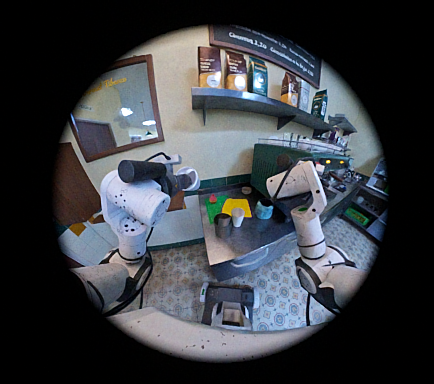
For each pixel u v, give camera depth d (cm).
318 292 11.1
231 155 79.3
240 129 69.0
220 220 42.5
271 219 59.2
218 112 58.4
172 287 81.5
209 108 54.0
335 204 64.0
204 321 48.7
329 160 35.6
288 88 44.5
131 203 11.3
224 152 76.3
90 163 45.2
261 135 75.7
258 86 41.8
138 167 11.0
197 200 93.8
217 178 87.2
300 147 39.7
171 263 106.8
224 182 91.5
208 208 72.2
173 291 77.9
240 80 38.4
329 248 16.1
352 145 117.8
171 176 23.0
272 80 50.3
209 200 76.5
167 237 111.0
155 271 94.8
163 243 115.7
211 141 68.9
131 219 17.1
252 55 37.7
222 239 49.4
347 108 75.5
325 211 58.6
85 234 60.0
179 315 58.3
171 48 27.3
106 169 52.8
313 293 12.4
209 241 48.6
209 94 34.7
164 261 108.1
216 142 70.3
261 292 75.5
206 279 92.0
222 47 32.1
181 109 51.3
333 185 97.5
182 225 106.4
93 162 46.0
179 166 72.2
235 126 66.9
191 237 122.9
